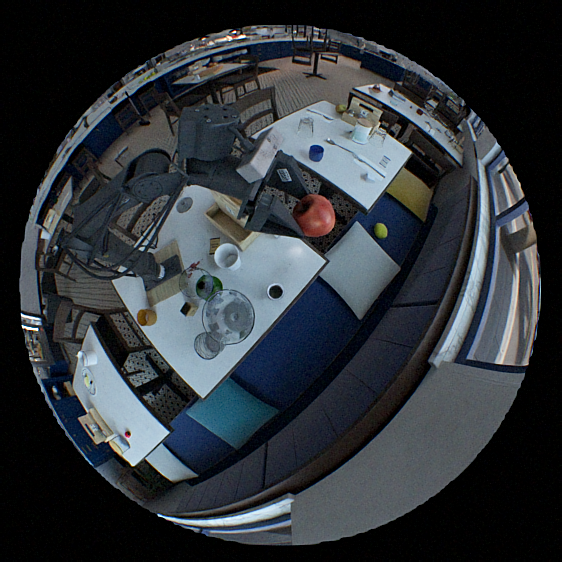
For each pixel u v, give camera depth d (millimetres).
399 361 527
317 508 249
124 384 579
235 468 697
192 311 594
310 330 892
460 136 1158
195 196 697
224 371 600
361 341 934
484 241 456
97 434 417
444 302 474
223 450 785
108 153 1752
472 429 136
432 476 121
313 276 646
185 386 1279
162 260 647
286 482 389
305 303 910
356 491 245
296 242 663
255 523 281
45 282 1417
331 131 758
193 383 591
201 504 425
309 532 137
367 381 603
